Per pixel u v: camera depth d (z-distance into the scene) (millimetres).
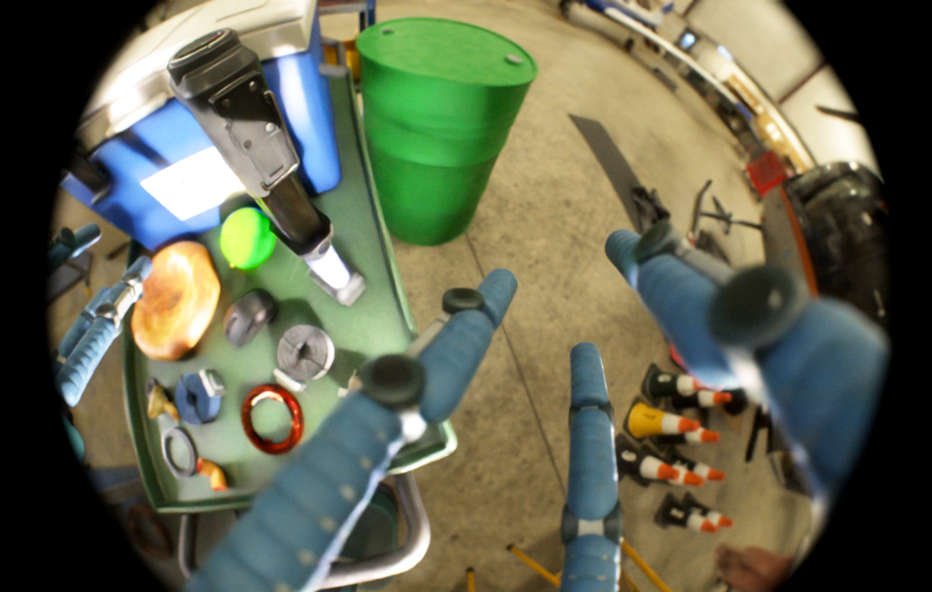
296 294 345
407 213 1049
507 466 1059
